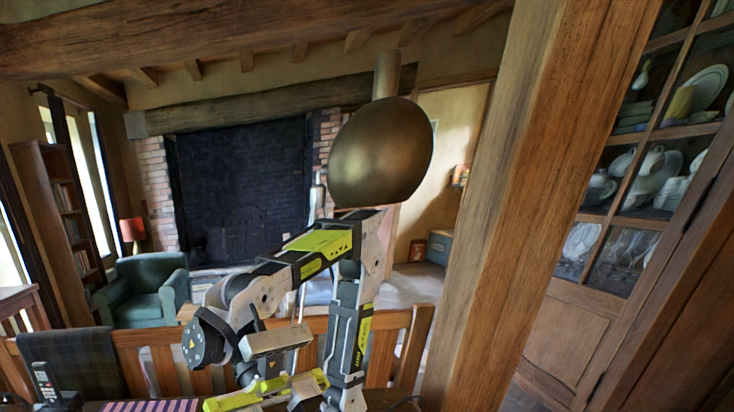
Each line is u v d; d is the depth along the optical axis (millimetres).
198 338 451
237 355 476
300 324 423
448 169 4765
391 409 878
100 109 4336
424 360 2671
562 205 757
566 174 727
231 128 4598
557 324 1739
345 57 3574
